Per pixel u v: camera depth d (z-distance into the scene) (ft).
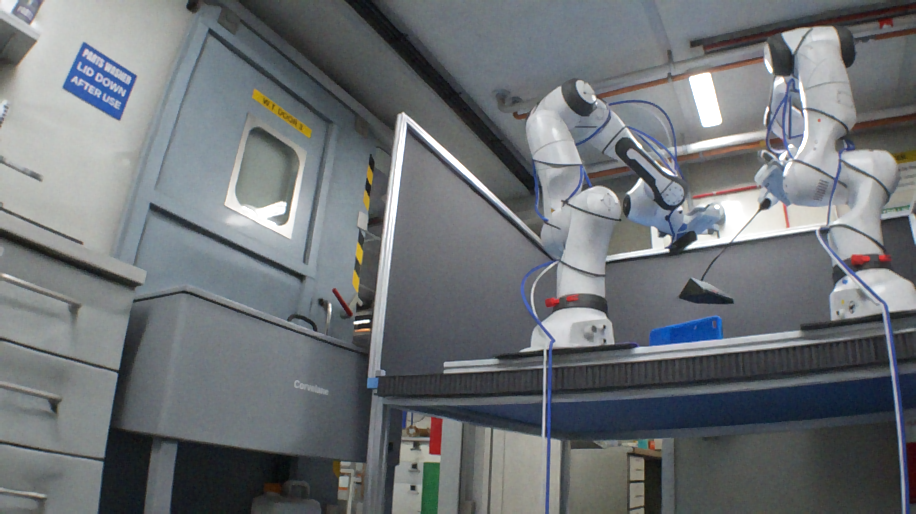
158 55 5.084
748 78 6.930
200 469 4.807
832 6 5.505
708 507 7.205
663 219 5.274
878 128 7.518
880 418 5.575
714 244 7.460
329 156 6.986
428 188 5.512
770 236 7.106
